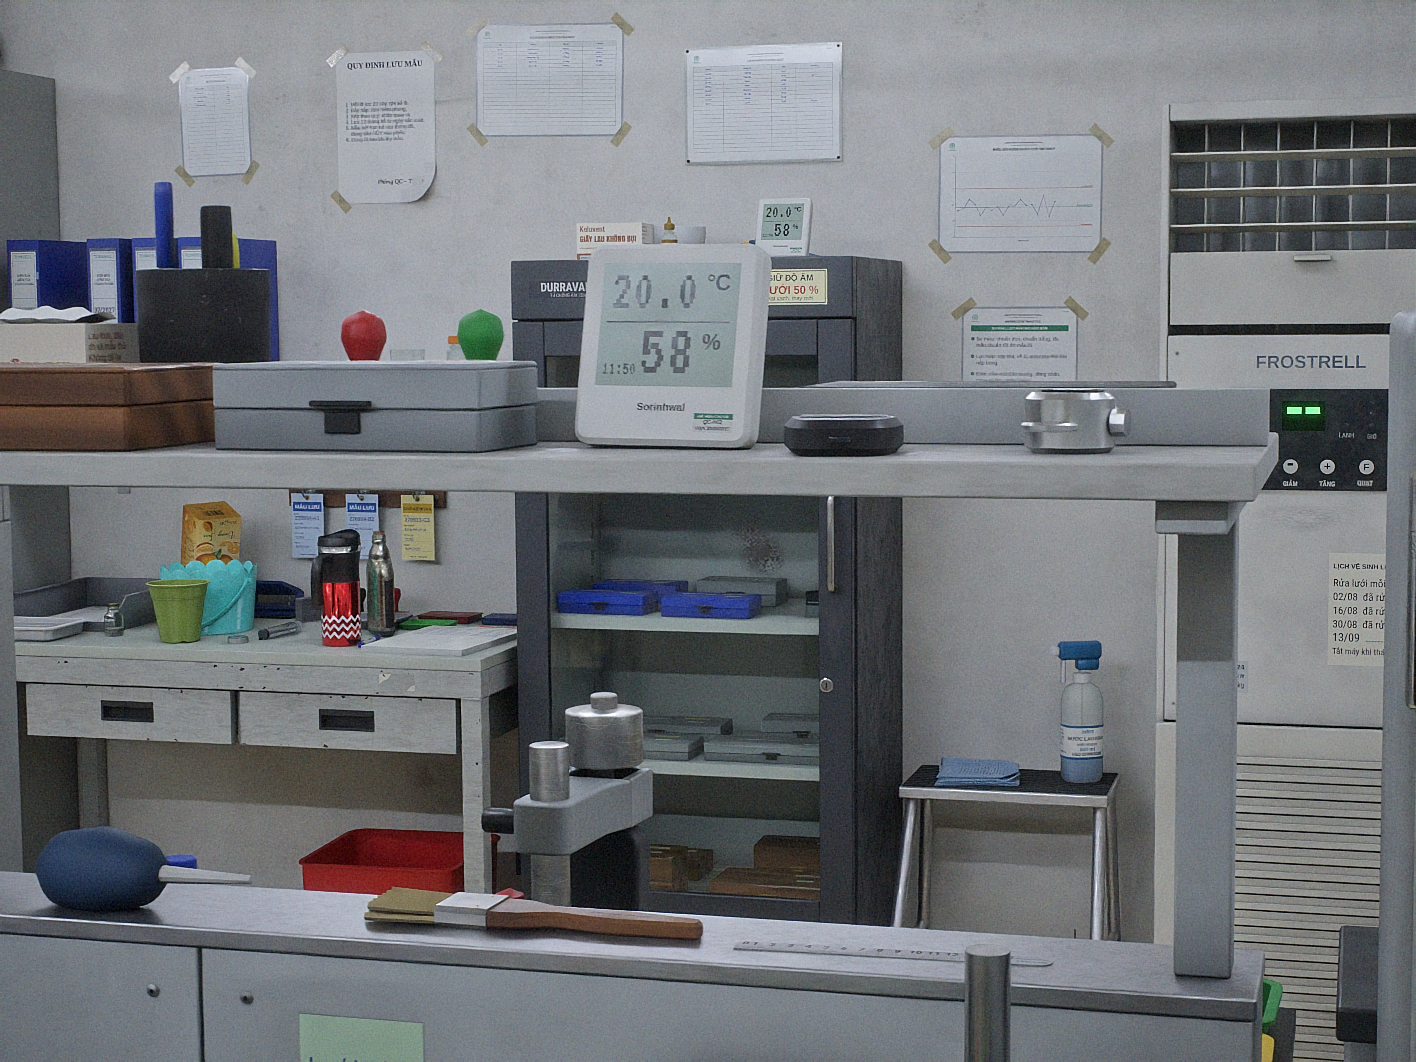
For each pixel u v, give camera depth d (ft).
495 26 15.144
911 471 3.701
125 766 16.356
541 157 15.145
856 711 13.494
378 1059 4.397
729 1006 4.204
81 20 15.933
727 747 13.917
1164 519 3.651
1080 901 14.639
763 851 14.566
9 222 15.498
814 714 14.649
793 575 14.854
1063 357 14.360
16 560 15.647
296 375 4.082
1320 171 13.454
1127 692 14.444
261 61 15.607
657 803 15.235
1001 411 4.119
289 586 15.565
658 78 14.890
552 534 14.271
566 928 4.411
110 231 16.017
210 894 4.724
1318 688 13.075
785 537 14.846
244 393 4.117
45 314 4.846
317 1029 4.426
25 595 15.448
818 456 3.819
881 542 14.074
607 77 14.975
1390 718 2.603
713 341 4.040
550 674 13.893
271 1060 4.460
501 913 4.419
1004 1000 3.638
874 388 4.178
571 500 14.602
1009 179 14.351
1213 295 13.049
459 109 15.265
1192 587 4.022
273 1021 4.452
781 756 13.833
